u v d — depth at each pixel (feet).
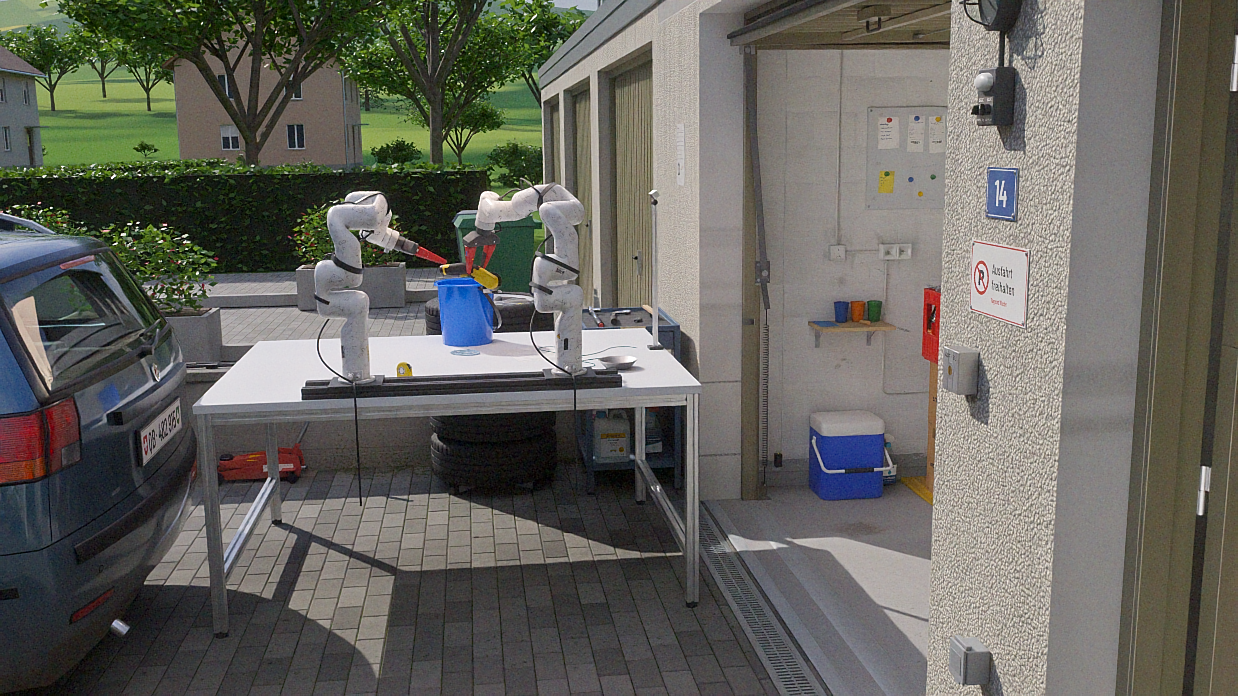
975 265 7.859
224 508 17.975
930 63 17.862
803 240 18.100
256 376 14.249
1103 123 6.521
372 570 15.278
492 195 14.229
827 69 17.678
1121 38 6.448
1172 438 6.722
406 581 14.856
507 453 18.174
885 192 18.092
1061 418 6.805
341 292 12.909
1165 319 6.586
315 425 19.940
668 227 19.952
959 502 8.277
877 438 17.825
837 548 15.839
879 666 12.242
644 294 25.753
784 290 18.203
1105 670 7.138
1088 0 6.386
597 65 29.688
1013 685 7.533
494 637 13.139
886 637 12.991
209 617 13.805
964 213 8.023
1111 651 7.120
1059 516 6.915
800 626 13.303
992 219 7.597
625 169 28.121
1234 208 6.494
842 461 17.818
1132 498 6.904
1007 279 7.398
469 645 12.930
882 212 18.174
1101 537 6.974
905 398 18.772
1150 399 6.684
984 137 7.672
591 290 37.168
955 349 7.966
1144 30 6.456
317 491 18.795
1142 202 6.633
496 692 11.815
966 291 8.035
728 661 12.448
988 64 7.576
